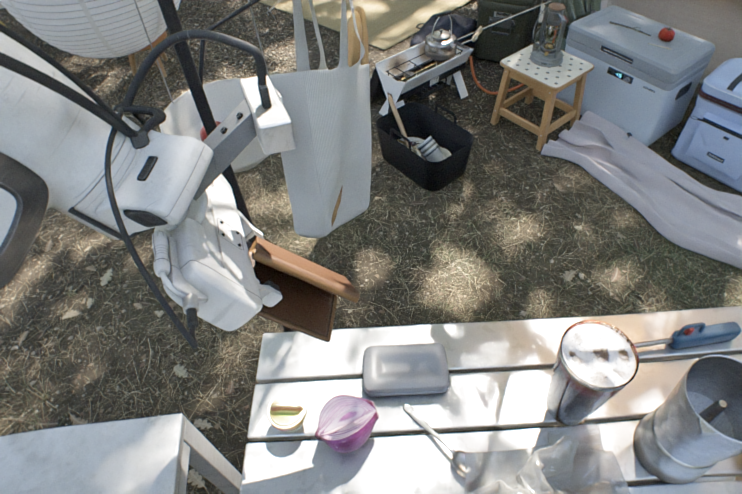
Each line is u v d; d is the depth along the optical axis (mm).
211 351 1607
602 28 2135
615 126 2244
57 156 310
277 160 2274
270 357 718
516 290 1724
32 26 1003
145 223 346
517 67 2105
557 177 2115
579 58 2142
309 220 1314
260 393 681
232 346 1622
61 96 306
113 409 1483
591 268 1776
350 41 1270
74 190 327
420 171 2010
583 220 1937
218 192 480
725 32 2246
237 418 1454
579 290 1714
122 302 1761
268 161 2271
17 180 290
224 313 378
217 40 344
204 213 405
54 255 1929
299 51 1163
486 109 2480
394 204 2044
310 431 642
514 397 662
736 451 471
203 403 1490
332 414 607
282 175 2199
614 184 2026
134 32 1057
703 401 558
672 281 1721
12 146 290
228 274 383
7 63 243
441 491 586
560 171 2140
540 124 2372
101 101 303
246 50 341
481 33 2678
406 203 2046
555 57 2071
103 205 336
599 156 2165
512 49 2677
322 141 1223
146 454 603
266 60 2930
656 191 2005
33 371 1579
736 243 1809
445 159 1930
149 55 356
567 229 1902
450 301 1698
